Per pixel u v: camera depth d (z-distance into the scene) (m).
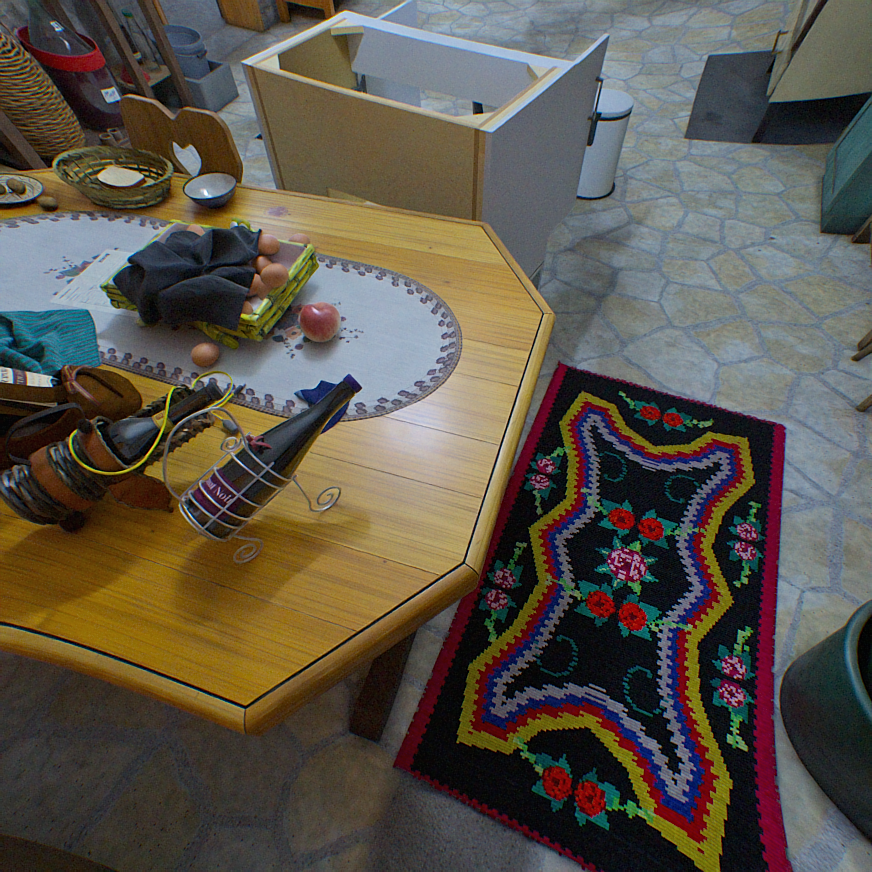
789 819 1.251
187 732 1.358
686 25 4.129
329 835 1.228
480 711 1.368
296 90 1.642
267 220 1.373
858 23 2.778
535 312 1.141
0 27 2.942
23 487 0.756
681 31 4.082
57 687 1.435
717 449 1.837
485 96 1.798
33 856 1.160
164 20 3.582
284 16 4.421
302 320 1.048
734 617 1.496
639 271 2.442
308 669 0.720
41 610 0.776
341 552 0.820
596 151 2.605
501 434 0.949
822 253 2.487
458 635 1.482
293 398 1.007
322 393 0.996
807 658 1.309
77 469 0.764
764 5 4.118
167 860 1.223
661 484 1.759
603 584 1.561
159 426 0.816
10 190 1.441
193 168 3.095
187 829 1.247
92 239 1.333
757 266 2.447
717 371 2.064
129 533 0.846
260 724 0.691
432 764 1.299
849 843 1.243
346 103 1.573
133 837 1.249
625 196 2.824
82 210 1.413
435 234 1.320
